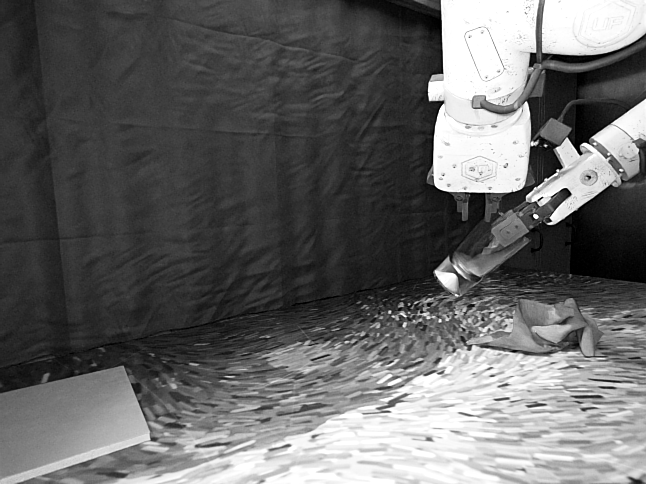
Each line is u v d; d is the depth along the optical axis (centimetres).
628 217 192.7
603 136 54.6
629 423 46.6
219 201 90.0
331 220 107.5
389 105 116.6
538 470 39.3
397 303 100.6
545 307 68.0
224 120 89.2
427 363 64.7
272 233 96.6
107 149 75.6
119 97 76.2
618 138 53.1
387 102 116.0
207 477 39.8
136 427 47.1
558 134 53.0
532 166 169.8
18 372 66.3
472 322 84.2
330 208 107.1
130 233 78.9
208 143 87.2
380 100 113.9
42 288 72.3
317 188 104.4
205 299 89.0
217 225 90.0
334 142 105.7
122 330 79.3
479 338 73.5
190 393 57.2
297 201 101.6
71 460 42.2
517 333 64.8
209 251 88.9
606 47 30.4
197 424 49.2
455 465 40.4
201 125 85.8
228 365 66.4
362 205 113.8
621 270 197.0
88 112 73.8
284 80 97.1
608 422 46.9
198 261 87.3
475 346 71.1
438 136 43.9
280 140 96.6
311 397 54.9
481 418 48.5
